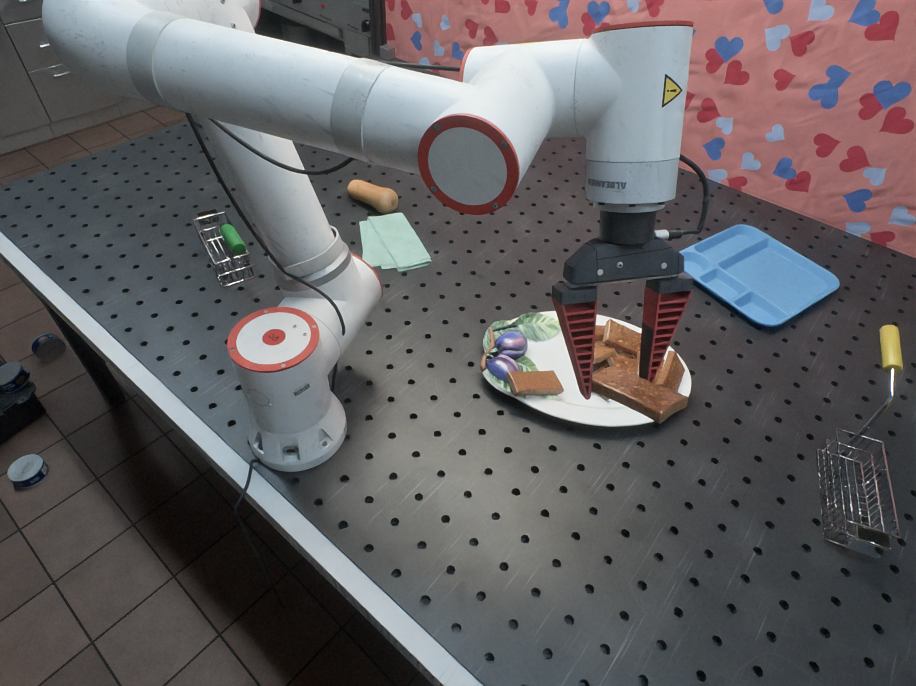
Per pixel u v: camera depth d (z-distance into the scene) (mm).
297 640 1362
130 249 1184
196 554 1493
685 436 921
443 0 1726
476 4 1661
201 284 1119
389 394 952
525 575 754
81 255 1163
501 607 724
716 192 1451
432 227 1288
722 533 808
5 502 1568
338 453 869
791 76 1257
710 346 1066
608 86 453
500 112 405
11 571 1443
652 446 905
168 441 1725
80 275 1121
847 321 1133
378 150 446
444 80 433
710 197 1433
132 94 505
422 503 818
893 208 1268
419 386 967
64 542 1499
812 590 758
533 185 1433
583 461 880
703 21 1309
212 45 456
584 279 520
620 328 989
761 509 837
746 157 1408
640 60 438
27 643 1333
